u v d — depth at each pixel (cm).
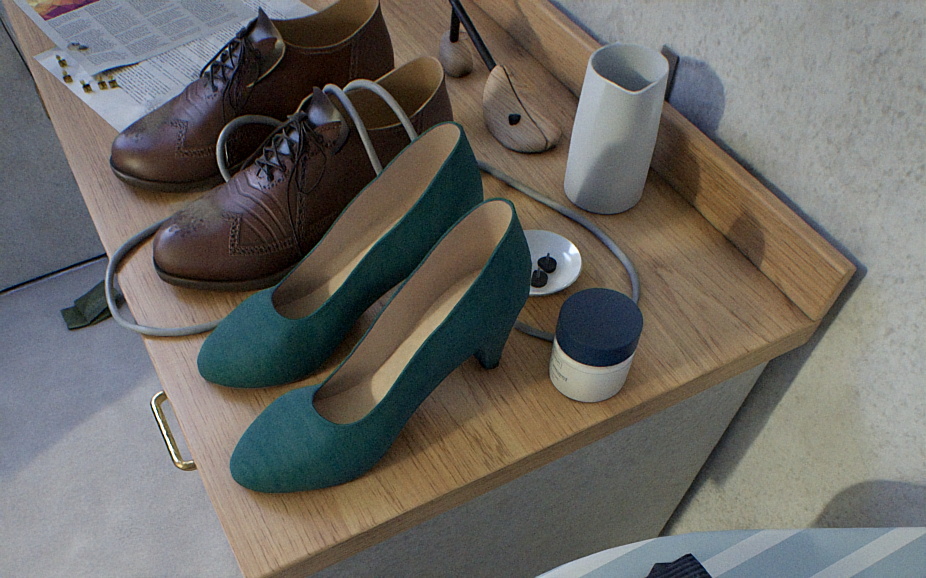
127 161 55.6
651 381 48.2
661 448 62.8
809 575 38.6
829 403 56.2
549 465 53.4
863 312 49.3
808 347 55.6
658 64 49.0
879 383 50.8
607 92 47.5
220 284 51.0
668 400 49.4
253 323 46.1
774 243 50.4
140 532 140.4
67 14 71.8
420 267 40.1
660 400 48.7
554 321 50.8
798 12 43.3
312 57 54.8
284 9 71.6
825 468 60.0
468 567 64.2
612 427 48.6
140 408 155.0
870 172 43.9
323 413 46.1
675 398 49.8
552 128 58.9
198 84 55.9
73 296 171.4
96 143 61.3
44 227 163.6
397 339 44.2
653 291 52.2
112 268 53.3
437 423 46.7
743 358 49.7
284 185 49.3
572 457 54.3
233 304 51.9
